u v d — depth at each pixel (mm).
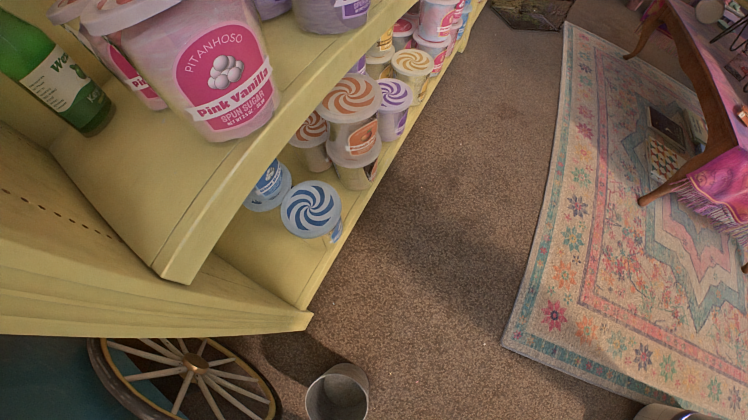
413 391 593
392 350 636
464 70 1024
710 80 486
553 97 969
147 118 246
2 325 70
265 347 642
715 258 656
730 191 451
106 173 219
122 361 335
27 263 78
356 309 680
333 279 712
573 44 1142
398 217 775
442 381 600
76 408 196
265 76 192
